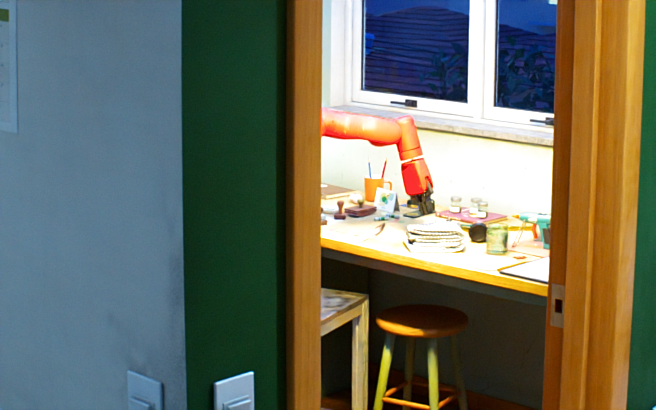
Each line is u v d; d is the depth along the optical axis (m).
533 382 4.910
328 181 5.473
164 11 1.823
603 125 2.676
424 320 4.622
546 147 4.784
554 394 2.805
